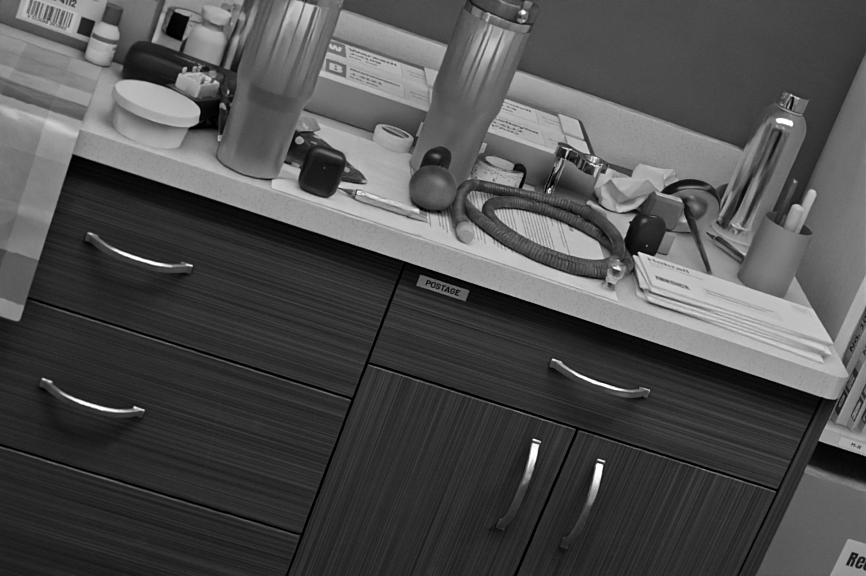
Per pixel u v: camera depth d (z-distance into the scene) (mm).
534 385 2486
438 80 2556
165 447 2475
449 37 2900
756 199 2822
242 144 2336
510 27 2508
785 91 2791
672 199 2647
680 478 2553
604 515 2564
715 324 2496
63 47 2527
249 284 2402
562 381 2487
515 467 2527
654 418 2517
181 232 2369
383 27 2863
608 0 2899
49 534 2507
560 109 2934
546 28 2907
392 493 2526
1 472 2468
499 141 2699
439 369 2466
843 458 2941
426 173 2457
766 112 2801
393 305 2428
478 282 2405
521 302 2441
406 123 2676
